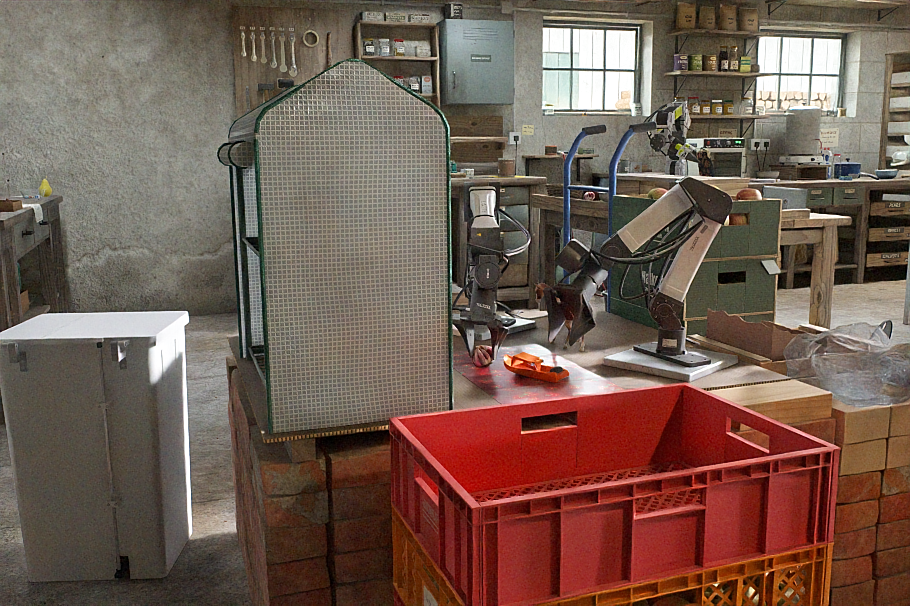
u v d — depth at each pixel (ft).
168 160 17.768
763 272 7.661
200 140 17.907
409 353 5.174
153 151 17.645
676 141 12.272
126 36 17.127
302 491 5.078
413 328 5.159
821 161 21.735
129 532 6.964
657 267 7.806
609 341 7.289
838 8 22.505
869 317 17.452
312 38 18.193
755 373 6.210
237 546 7.641
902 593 6.184
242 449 6.479
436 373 5.255
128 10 17.061
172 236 18.041
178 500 7.430
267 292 4.845
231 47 17.803
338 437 5.455
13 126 16.739
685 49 21.239
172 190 17.891
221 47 17.740
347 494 5.183
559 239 19.496
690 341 6.748
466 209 6.998
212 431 10.795
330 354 5.015
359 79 4.794
